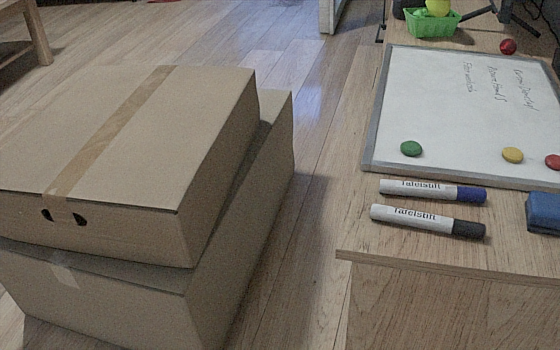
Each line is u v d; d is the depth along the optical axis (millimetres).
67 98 904
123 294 712
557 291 429
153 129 776
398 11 1008
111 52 2184
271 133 1013
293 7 2539
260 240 1037
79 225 679
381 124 648
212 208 757
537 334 482
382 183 531
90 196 639
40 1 3332
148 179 662
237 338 890
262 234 1047
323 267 1025
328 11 2080
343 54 1957
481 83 738
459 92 714
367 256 471
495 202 515
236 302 927
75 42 2375
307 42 2088
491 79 749
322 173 1298
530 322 472
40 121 835
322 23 2127
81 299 778
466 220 474
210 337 797
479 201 509
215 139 741
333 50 1998
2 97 1893
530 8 1100
